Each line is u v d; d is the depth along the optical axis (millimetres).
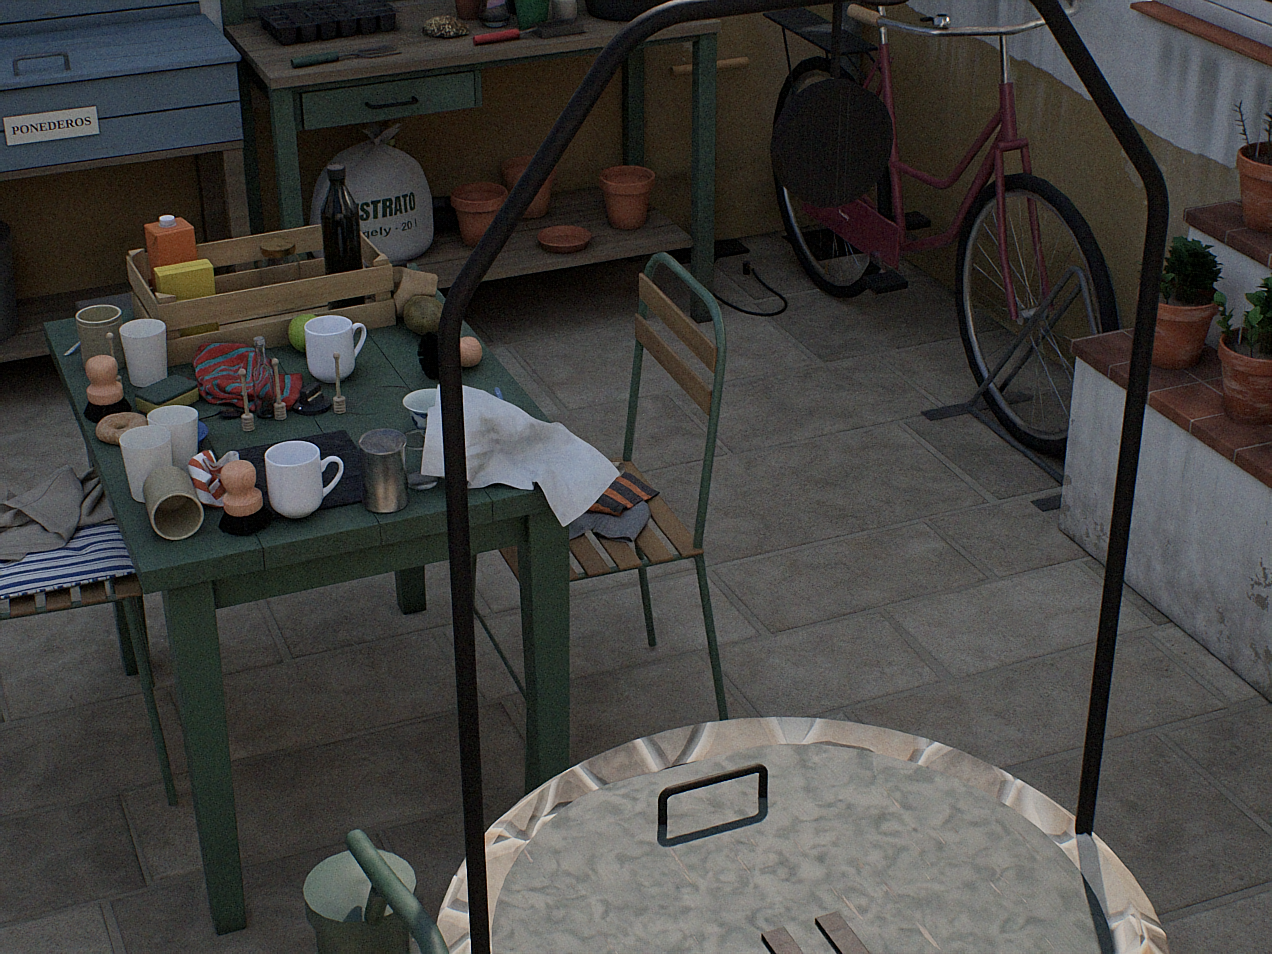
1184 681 4042
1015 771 3791
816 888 2409
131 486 3181
